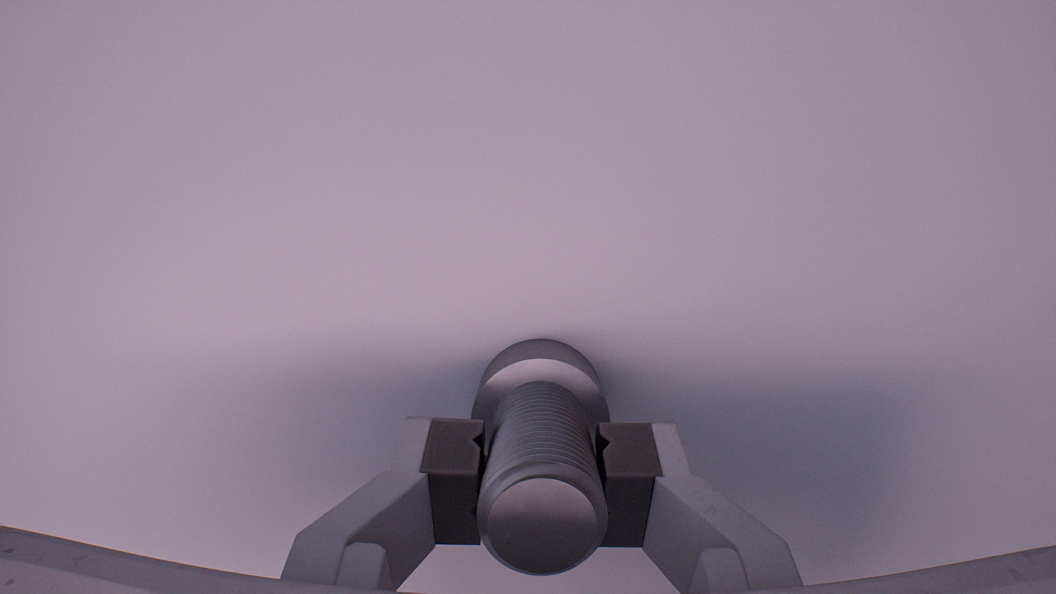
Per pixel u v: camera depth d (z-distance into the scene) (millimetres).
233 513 159
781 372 154
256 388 154
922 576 69
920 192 148
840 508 159
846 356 153
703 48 143
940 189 148
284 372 154
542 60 144
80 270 150
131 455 157
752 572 80
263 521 159
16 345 153
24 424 157
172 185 147
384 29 143
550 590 162
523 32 143
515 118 146
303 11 142
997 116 145
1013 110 144
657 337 153
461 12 142
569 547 90
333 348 153
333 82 144
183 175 147
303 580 77
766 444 156
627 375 154
